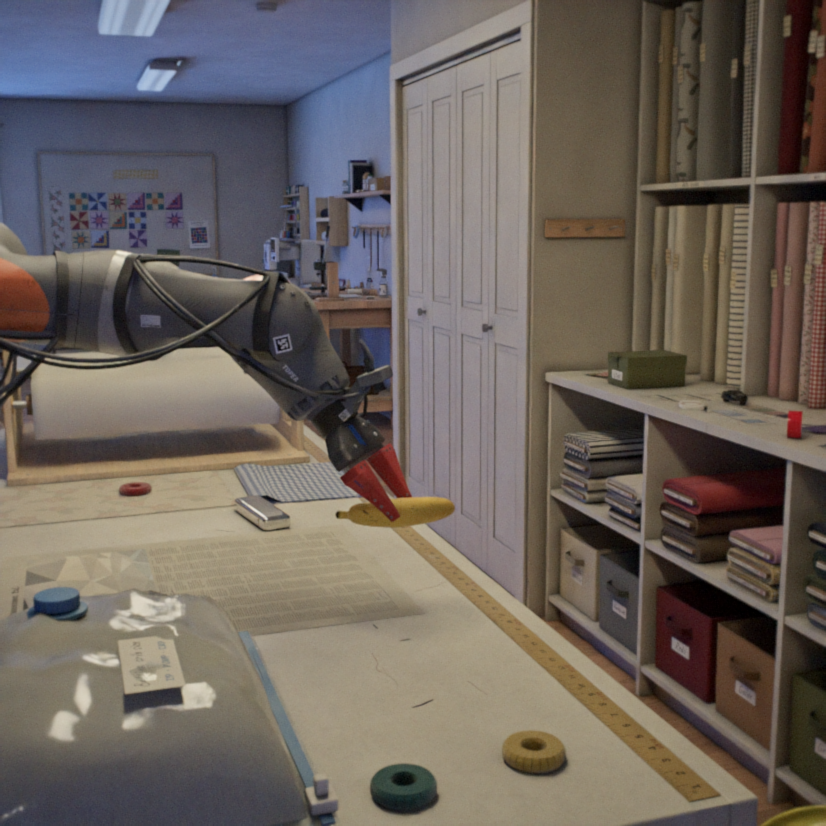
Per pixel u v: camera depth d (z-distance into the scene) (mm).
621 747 1045
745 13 3103
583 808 937
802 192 3048
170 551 1677
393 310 5064
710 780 983
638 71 3564
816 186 3060
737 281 3191
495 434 4048
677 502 2935
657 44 3516
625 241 3657
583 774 995
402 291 5013
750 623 2843
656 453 3042
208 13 5815
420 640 1315
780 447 2439
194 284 1321
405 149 4852
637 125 3597
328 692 1172
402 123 4876
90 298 1312
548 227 3542
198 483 2108
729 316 3283
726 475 2995
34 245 9912
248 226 10505
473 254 4138
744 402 2942
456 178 4257
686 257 3477
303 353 1352
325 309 6858
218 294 1311
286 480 2118
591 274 3637
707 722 2826
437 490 4728
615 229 3621
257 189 10471
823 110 2779
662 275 3610
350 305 6905
